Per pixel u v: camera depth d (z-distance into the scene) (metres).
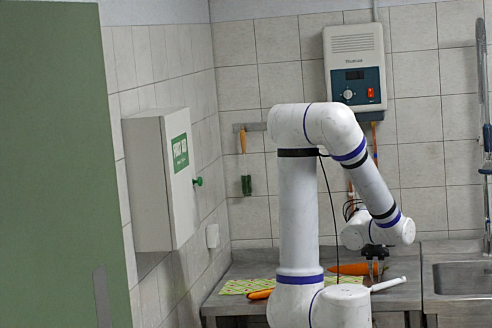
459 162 4.048
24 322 1.742
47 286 1.846
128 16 2.972
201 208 3.784
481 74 3.893
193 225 3.072
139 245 2.881
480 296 3.448
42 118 1.864
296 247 2.963
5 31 1.728
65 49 1.994
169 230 2.855
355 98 3.954
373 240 3.294
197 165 3.760
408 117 4.058
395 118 4.069
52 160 1.900
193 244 3.621
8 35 1.739
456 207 4.082
